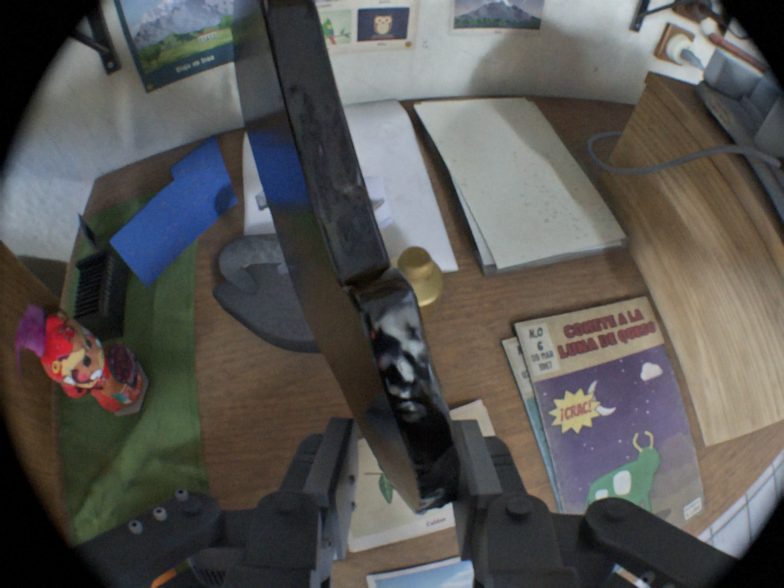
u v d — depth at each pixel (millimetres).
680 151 294
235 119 479
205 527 51
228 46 369
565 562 53
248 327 336
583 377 337
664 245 354
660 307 377
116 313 325
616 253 416
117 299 332
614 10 410
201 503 55
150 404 303
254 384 325
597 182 451
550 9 414
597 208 420
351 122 461
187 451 287
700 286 308
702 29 418
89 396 295
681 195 311
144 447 282
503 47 474
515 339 356
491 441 96
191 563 51
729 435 267
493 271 393
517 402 331
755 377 236
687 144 281
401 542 268
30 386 297
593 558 51
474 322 366
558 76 536
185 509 52
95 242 370
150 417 297
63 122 334
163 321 345
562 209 414
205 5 304
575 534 57
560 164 451
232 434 301
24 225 433
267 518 57
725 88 236
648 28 437
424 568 255
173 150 469
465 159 441
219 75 405
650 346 355
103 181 442
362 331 61
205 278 372
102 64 300
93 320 288
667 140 307
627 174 388
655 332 363
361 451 302
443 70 499
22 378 282
